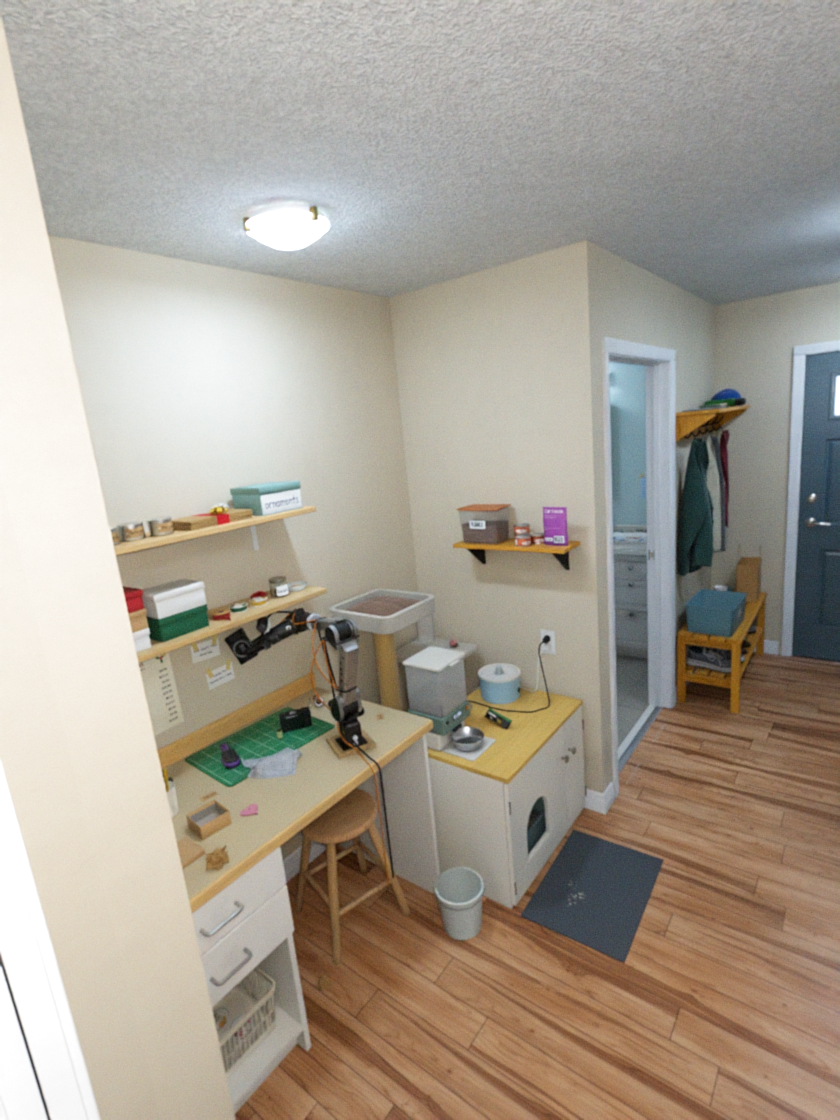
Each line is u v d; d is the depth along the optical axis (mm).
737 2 948
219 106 1092
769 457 3879
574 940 2023
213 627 1867
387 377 2765
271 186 1449
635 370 4270
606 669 2584
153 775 927
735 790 2721
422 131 1256
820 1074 1554
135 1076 932
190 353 1966
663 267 2681
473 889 2168
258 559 2236
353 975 1974
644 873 2280
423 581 3014
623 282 2476
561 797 2452
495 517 2659
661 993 1811
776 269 2957
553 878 2300
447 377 2646
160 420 1897
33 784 791
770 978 1824
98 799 861
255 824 1623
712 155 1523
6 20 834
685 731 3256
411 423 2830
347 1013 1845
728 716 3367
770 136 1445
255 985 1780
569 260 2200
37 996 517
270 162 1326
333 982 1956
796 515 3852
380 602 2481
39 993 518
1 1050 497
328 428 2484
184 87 1025
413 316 2683
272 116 1142
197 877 1441
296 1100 1615
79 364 1695
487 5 899
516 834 2135
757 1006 1743
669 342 3071
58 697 810
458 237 1975
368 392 2667
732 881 2207
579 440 2335
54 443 788
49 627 796
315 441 2430
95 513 835
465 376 2588
